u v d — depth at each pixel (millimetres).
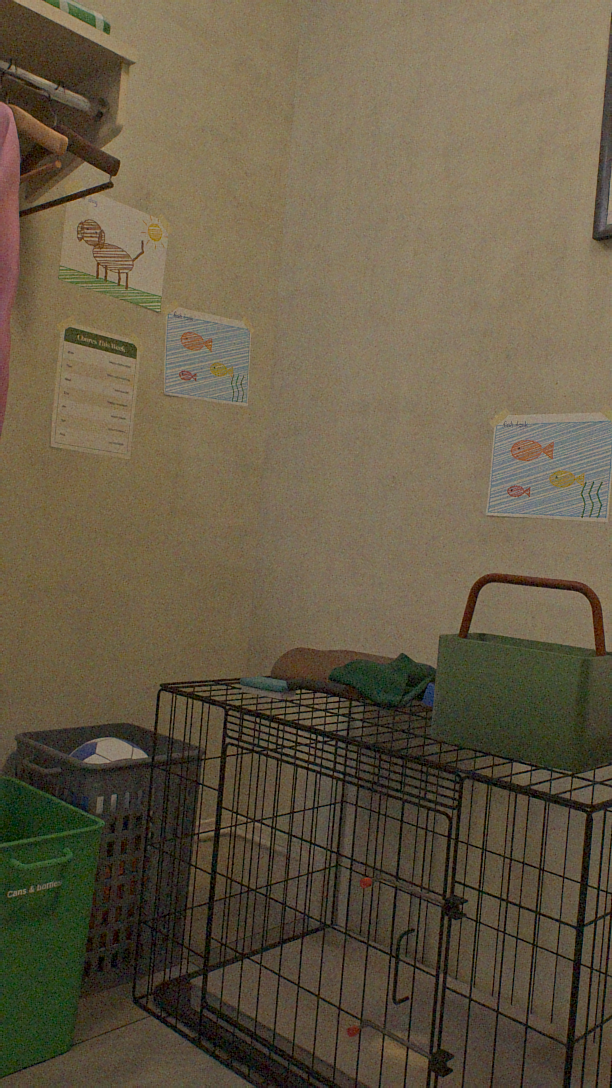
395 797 1431
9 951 1553
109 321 2174
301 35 2540
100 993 1874
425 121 2230
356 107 2386
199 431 2384
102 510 2193
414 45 2266
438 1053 1337
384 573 2241
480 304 2094
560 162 1975
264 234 2499
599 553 1867
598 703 1417
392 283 2273
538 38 2029
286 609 2460
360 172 2364
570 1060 1218
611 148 1879
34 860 1570
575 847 1868
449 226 2165
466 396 2106
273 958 1958
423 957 2103
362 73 2378
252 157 2452
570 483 1918
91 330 2141
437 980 1361
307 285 2472
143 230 2224
